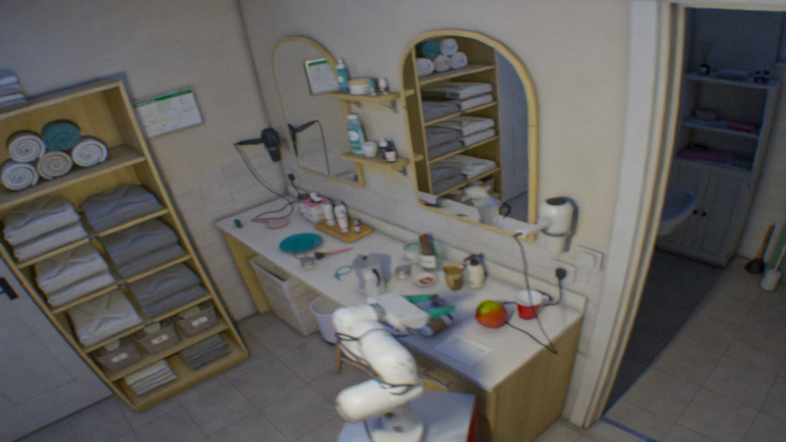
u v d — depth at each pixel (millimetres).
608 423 1910
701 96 2663
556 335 1485
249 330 2818
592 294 1521
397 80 1673
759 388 1920
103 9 1780
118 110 1827
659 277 2890
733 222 2633
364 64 1754
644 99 1063
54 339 2006
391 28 1555
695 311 2532
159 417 2159
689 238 2917
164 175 2288
